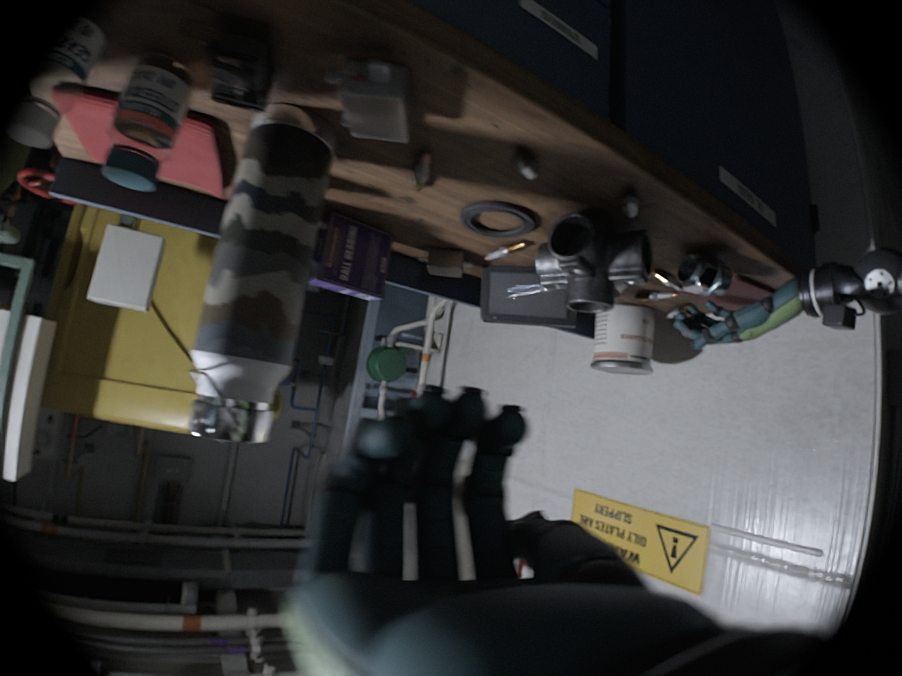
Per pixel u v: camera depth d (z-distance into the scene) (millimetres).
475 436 162
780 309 474
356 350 2729
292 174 331
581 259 430
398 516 139
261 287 314
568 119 318
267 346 316
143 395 1296
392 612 66
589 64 353
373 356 1642
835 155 635
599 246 438
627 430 917
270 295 318
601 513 926
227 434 302
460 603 60
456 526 151
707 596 688
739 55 534
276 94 325
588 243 424
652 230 472
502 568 136
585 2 361
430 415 130
